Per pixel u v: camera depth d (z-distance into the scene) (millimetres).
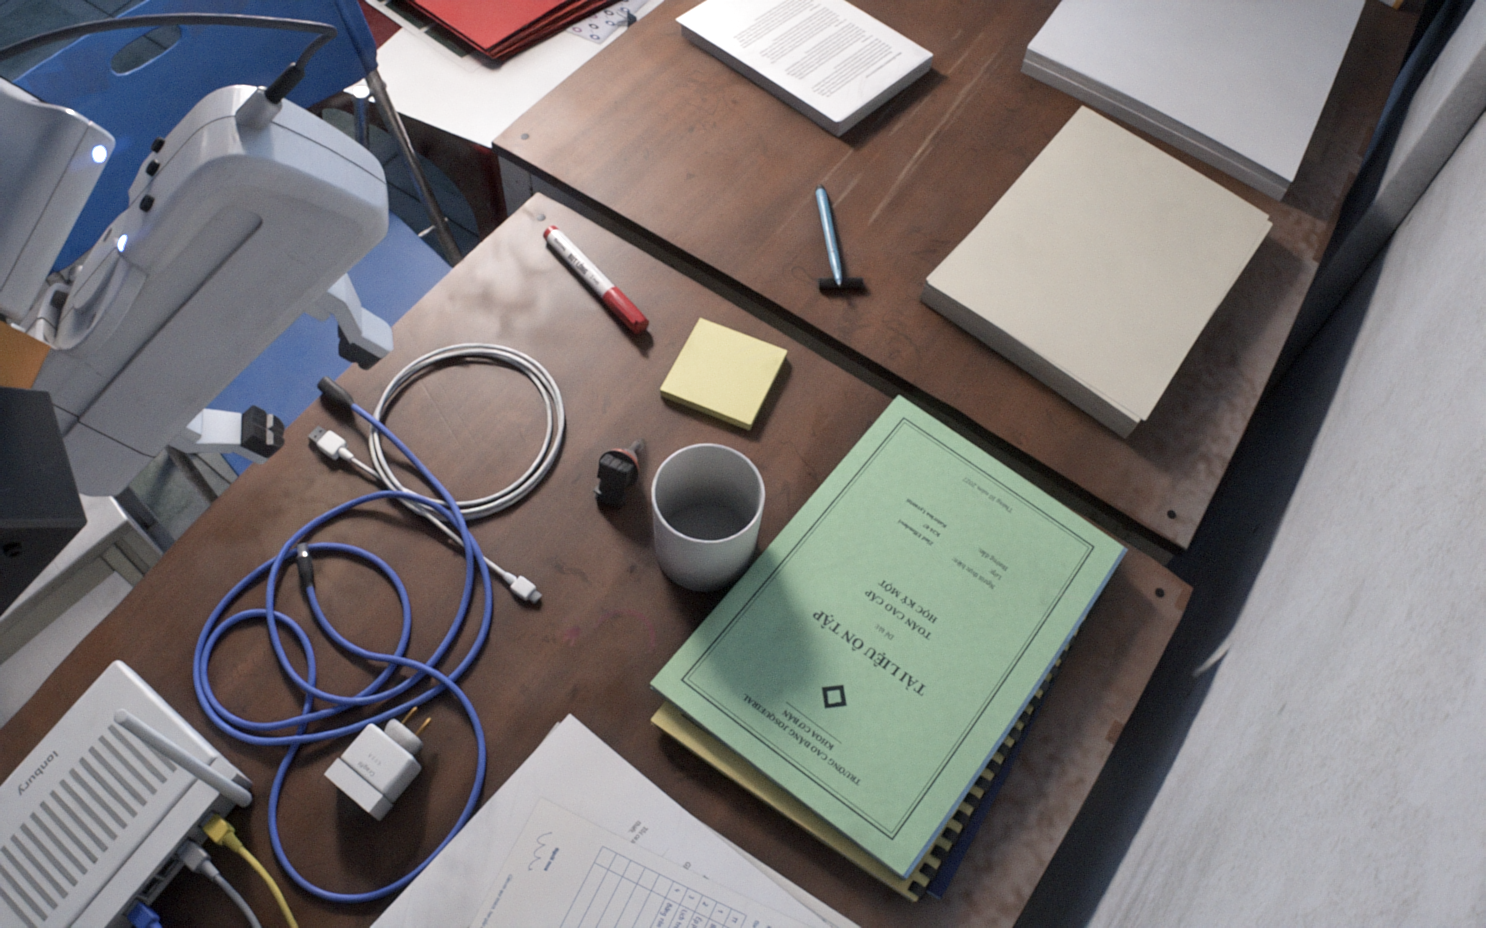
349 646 749
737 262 944
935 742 721
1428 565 506
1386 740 438
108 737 674
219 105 353
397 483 807
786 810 704
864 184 998
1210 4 1137
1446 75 996
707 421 863
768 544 814
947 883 693
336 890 672
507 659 759
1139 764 875
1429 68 1450
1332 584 651
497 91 1373
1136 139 1016
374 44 1188
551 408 861
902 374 896
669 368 886
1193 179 995
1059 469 860
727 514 821
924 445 834
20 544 269
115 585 1272
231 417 462
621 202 971
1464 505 500
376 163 393
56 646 1226
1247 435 1362
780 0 1095
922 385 892
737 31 1066
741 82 1058
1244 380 916
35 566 285
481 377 872
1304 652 628
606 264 935
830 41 1066
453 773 717
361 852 685
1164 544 841
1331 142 1084
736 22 1073
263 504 805
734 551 741
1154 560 825
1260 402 1389
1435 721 401
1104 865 776
